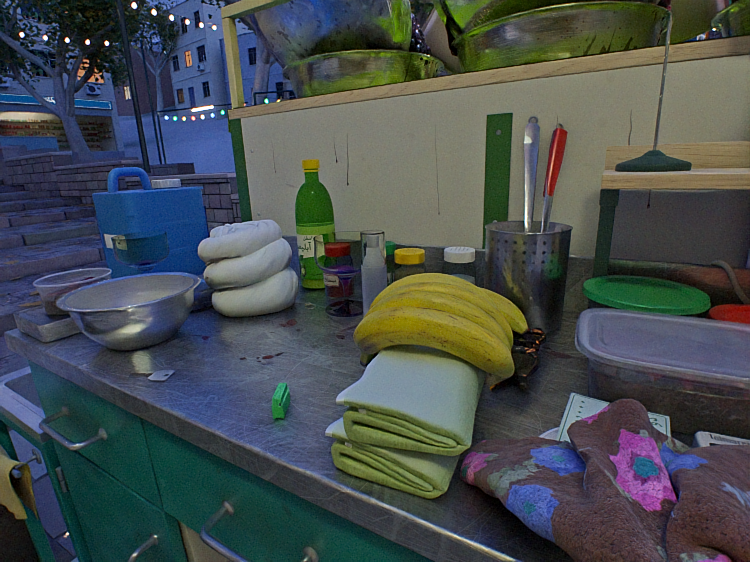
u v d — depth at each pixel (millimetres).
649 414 310
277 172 885
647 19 609
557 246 488
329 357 480
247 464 337
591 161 578
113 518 610
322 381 427
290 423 358
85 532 713
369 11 761
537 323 514
